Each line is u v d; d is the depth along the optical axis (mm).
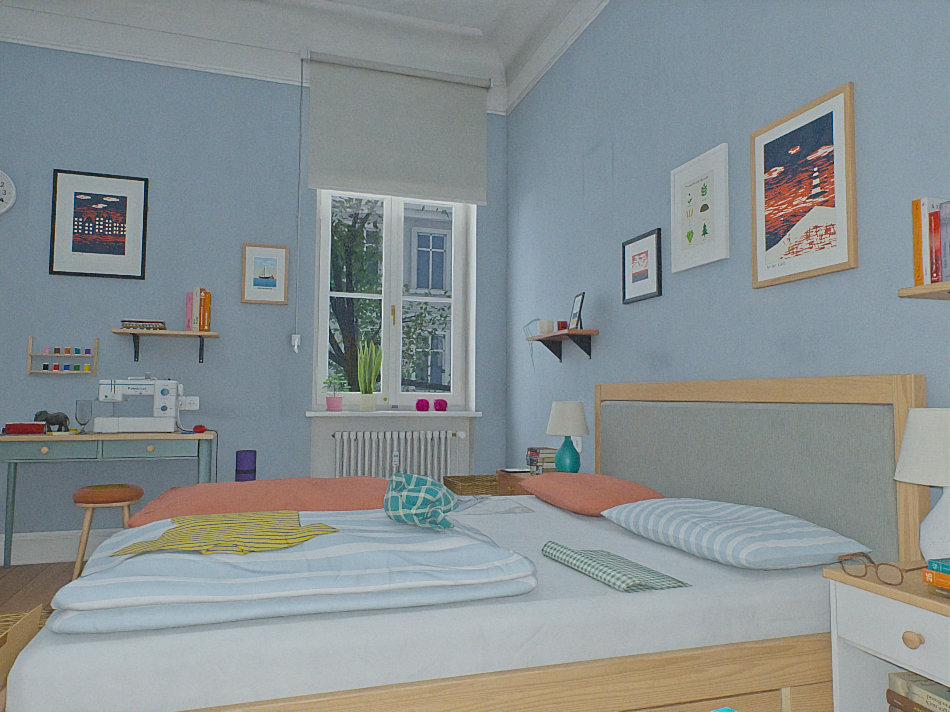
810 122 2163
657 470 2801
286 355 4298
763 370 2349
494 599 1500
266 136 4341
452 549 1533
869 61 1980
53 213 3930
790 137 2242
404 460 4610
